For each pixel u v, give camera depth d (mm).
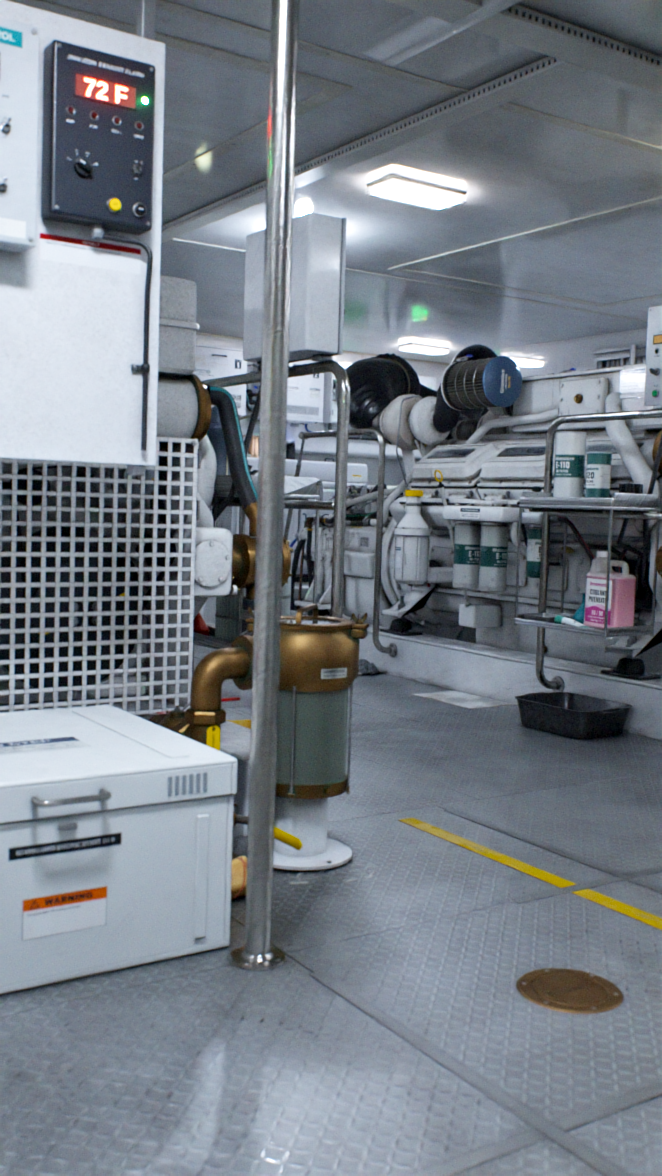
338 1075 1657
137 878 2006
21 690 2626
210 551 2936
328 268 2941
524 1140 1499
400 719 4456
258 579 2008
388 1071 1674
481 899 2427
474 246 4803
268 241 1967
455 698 4975
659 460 4163
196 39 2755
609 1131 1531
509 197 4052
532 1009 1898
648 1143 1505
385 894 2438
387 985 1975
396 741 4035
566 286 5611
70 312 2219
